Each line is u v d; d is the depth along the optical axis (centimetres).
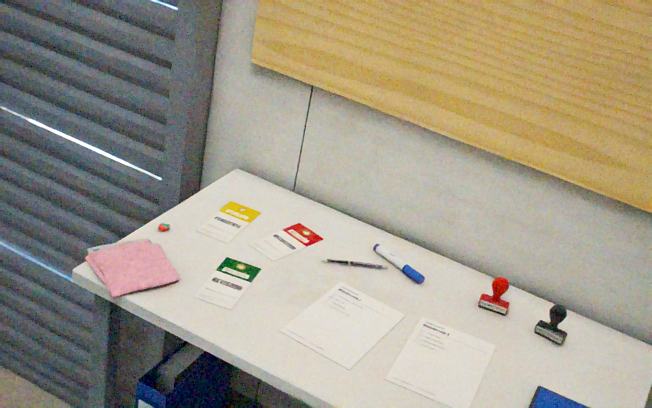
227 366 206.2
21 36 216.1
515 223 176.8
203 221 182.0
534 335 167.4
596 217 168.1
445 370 153.6
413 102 175.3
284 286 167.2
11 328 261.5
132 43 199.4
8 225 245.3
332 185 194.8
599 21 152.3
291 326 156.8
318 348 152.9
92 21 202.7
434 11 166.0
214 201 189.6
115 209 222.0
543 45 158.5
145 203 215.9
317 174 195.6
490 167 174.8
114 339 172.0
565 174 165.7
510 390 152.2
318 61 182.2
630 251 167.4
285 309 161.0
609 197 165.3
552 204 171.4
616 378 160.2
